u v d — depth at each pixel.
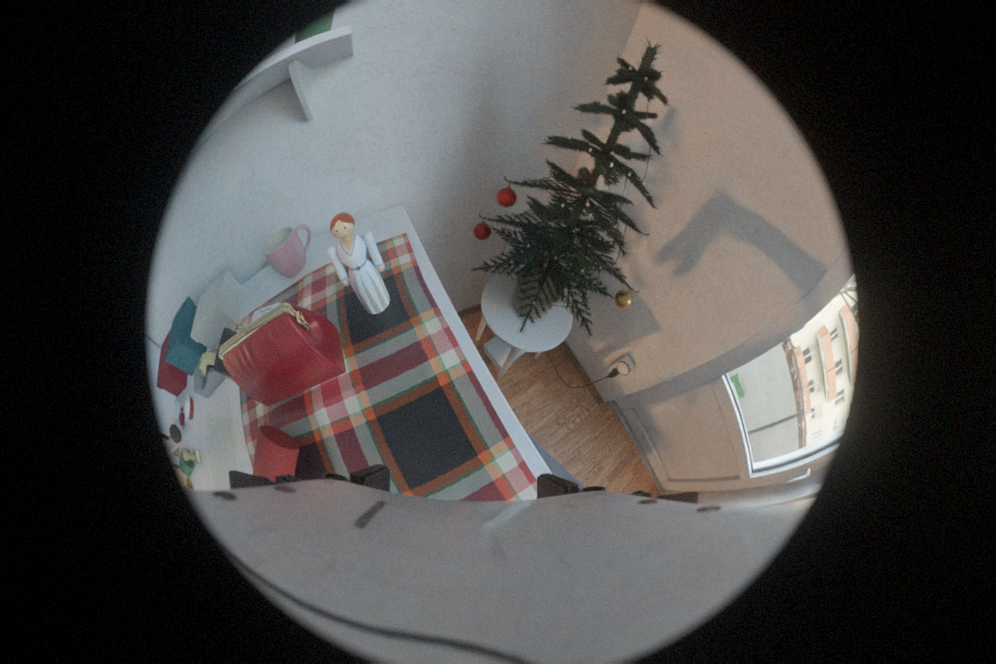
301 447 0.167
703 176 0.268
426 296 0.322
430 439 0.227
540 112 0.370
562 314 0.773
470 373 0.279
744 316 0.307
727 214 0.261
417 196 0.462
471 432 0.242
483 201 0.597
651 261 0.554
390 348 0.271
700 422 0.595
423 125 0.297
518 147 0.464
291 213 0.260
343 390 0.224
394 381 0.250
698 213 0.341
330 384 0.224
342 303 0.285
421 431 0.230
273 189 0.181
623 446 0.960
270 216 0.218
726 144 0.145
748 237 0.228
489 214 0.660
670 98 0.183
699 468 0.588
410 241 0.377
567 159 0.571
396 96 0.201
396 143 0.304
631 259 0.621
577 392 1.078
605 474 0.869
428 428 0.233
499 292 0.765
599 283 0.584
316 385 0.217
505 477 0.220
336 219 0.151
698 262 0.406
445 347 0.286
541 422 0.969
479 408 0.259
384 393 0.240
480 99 0.288
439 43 0.115
